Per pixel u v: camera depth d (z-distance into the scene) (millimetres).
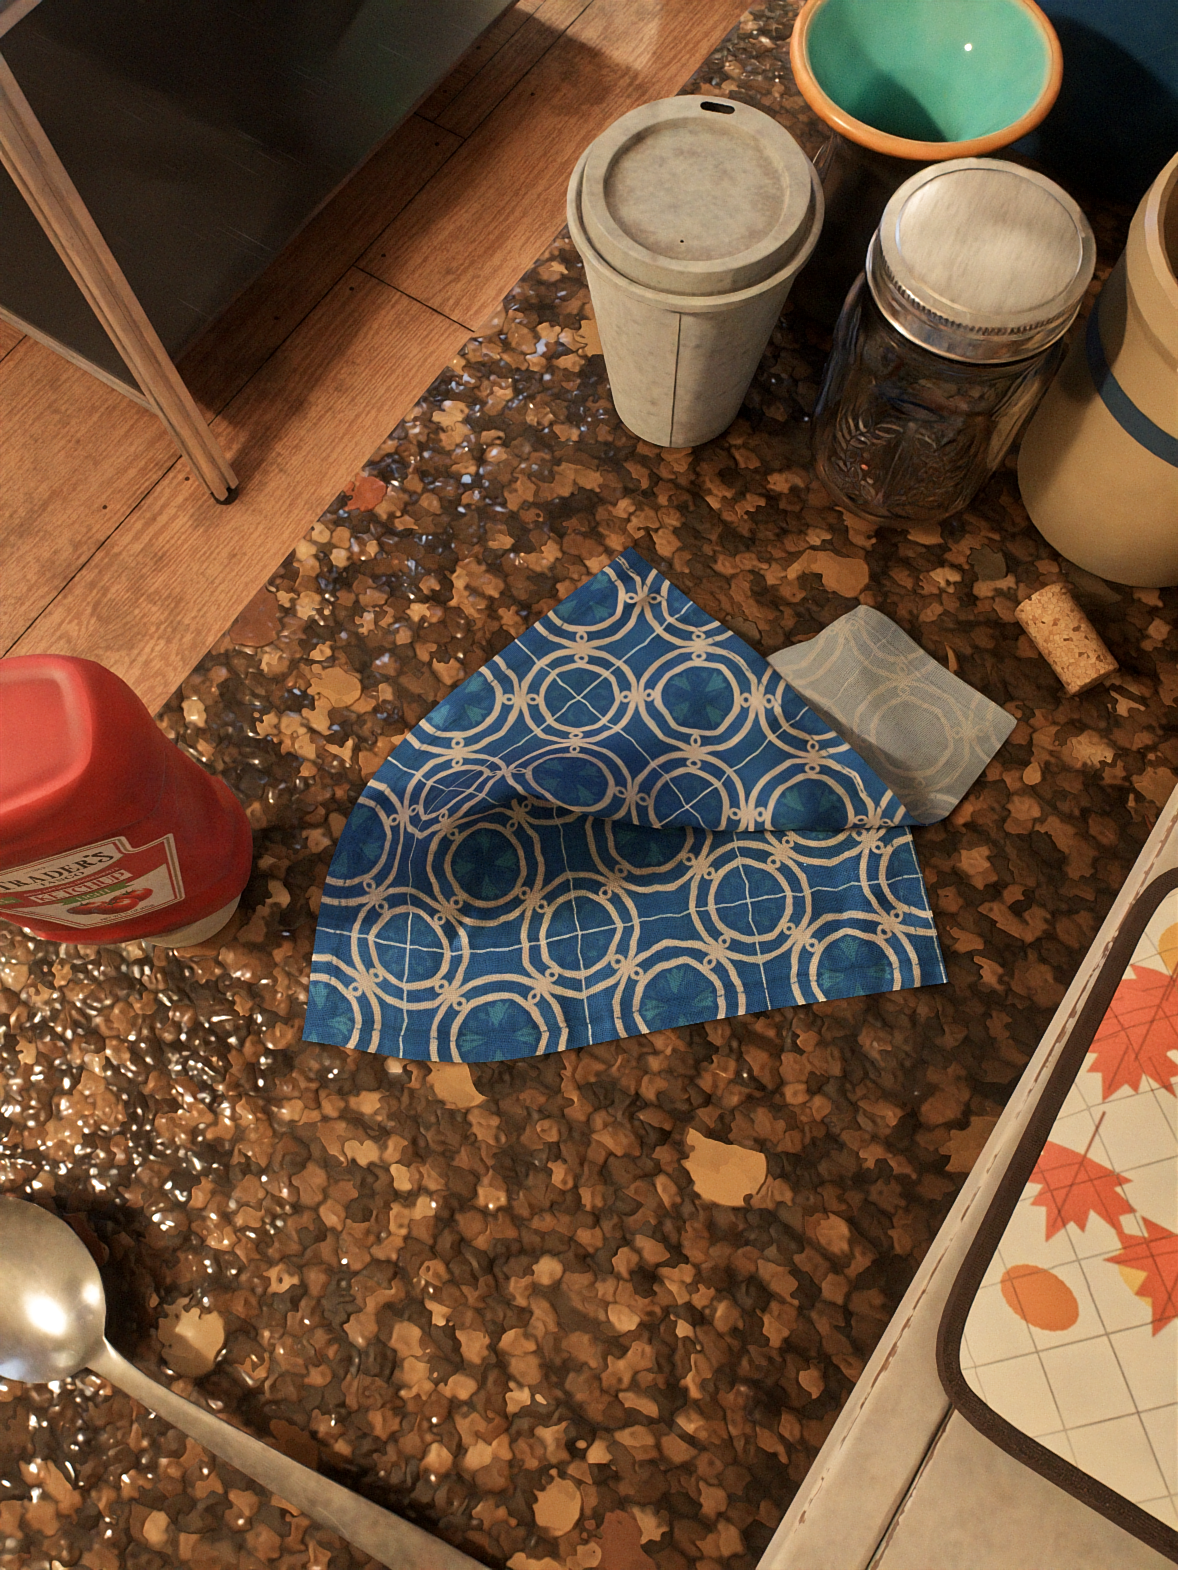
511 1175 407
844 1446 331
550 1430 382
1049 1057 365
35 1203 406
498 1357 389
